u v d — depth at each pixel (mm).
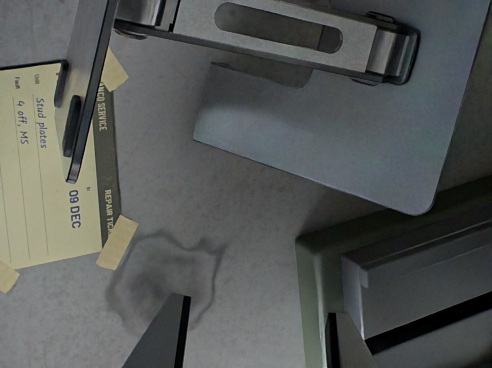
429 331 603
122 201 536
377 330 580
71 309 541
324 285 578
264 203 578
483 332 622
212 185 559
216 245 572
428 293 590
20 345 533
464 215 606
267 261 591
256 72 550
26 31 484
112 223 536
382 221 598
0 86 485
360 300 568
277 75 557
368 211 615
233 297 588
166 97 530
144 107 525
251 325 600
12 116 493
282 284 601
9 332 528
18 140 498
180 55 526
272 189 578
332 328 253
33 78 492
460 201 614
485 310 619
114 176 528
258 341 606
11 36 481
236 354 601
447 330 607
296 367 626
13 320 527
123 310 556
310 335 604
